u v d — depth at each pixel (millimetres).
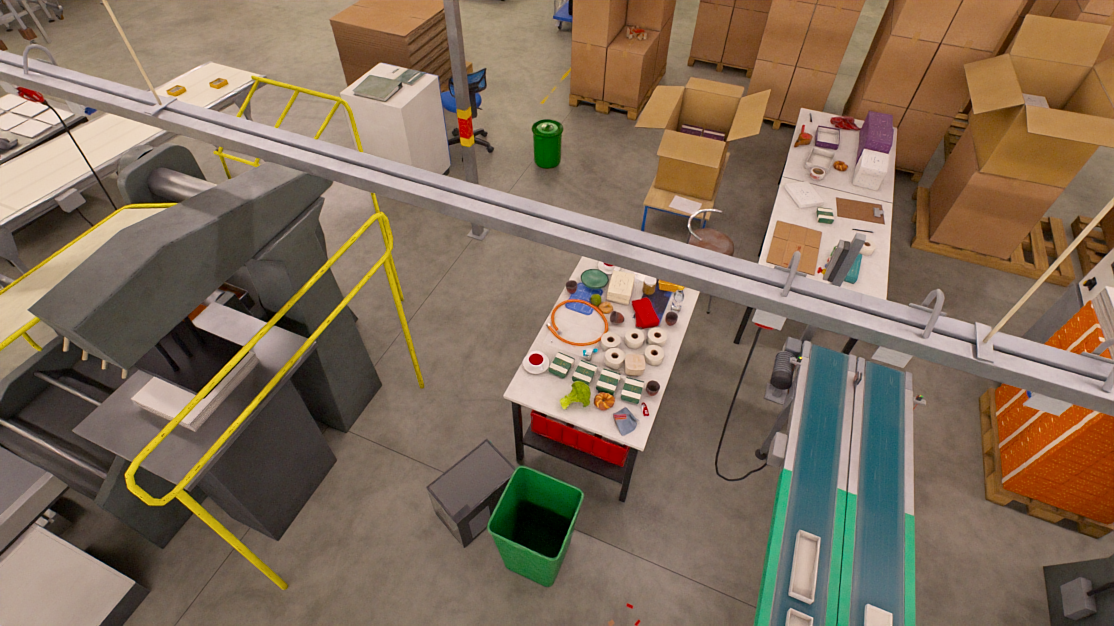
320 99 6730
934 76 5079
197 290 2463
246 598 3220
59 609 2735
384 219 3063
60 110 5019
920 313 1739
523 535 3452
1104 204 5563
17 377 3250
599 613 3183
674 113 4957
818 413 3083
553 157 5779
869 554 2577
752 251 5095
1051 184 4351
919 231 5116
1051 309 3919
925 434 3922
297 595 3232
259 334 2462
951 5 4689
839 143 4837
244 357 2799
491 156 6008
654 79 6756
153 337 2334
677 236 5217
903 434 3007
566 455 3531
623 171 5854
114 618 3059
